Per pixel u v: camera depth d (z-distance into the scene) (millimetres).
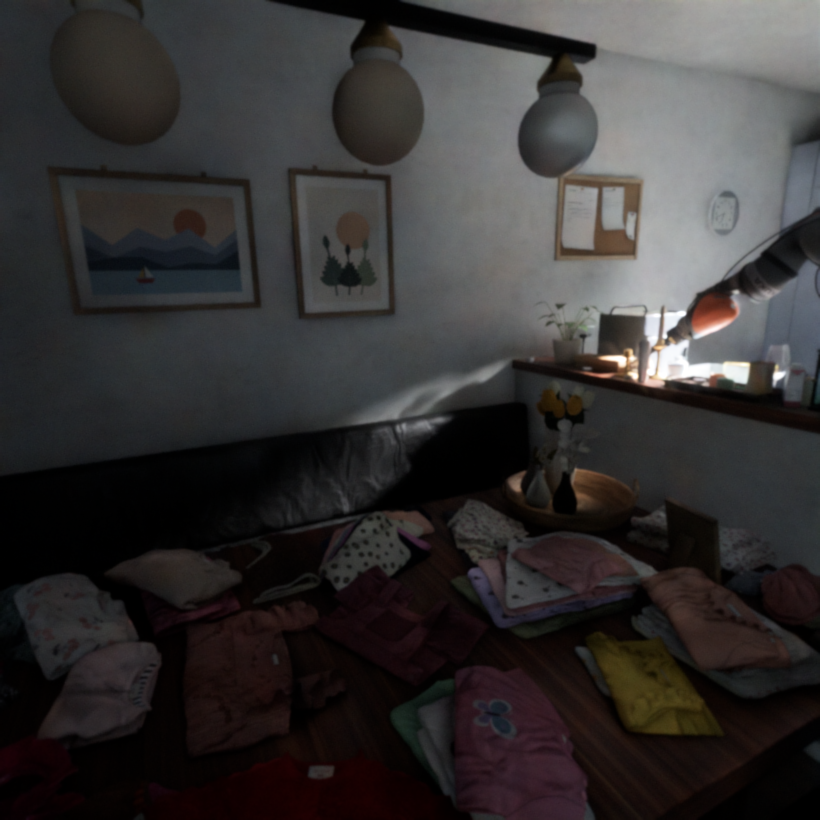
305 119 2000
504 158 2403
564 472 1506
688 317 2002
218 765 763
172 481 1907
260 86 1911
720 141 2973
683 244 3016
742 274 1832
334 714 846
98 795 682
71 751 794
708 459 1792
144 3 1719
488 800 642
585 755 765
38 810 703
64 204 1725
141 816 669
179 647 1012
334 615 1089
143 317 1900
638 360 1998
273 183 1997
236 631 1028
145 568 1156
